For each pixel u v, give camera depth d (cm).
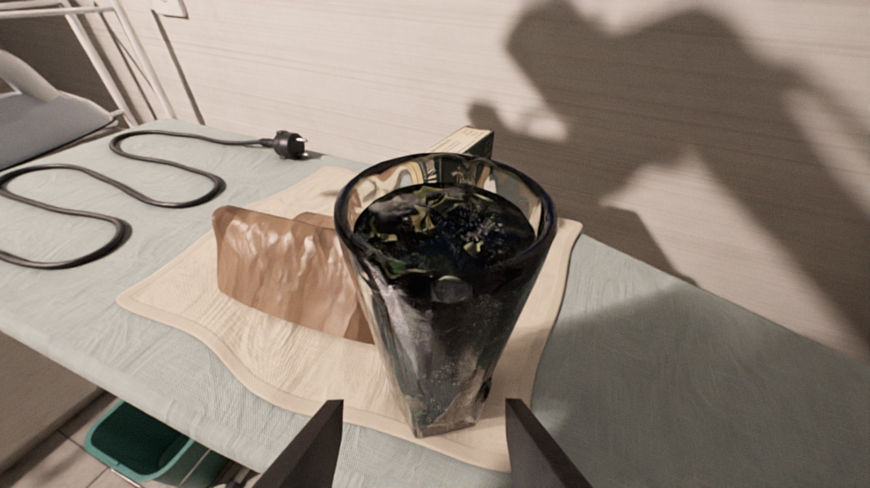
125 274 29.8
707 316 28.4
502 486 18.8
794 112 39.7
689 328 27.4
